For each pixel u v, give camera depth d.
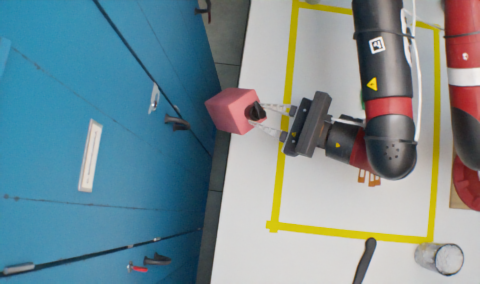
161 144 0.854
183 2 0.871
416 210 1.024
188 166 1.208
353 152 0.774
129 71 0.599
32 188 0.358
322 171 1.048
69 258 0.482
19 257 0.338
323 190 1.039
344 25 1.123
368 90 0.650
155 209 0.866
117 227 0.623
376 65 0.639
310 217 1.027
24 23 0.309
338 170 1.048
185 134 1.104
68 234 0.446
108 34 0.497
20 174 0.334
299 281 0.997
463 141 0.703
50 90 0.373
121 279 0.662
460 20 0.643
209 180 1.757
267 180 1.046
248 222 1.027
